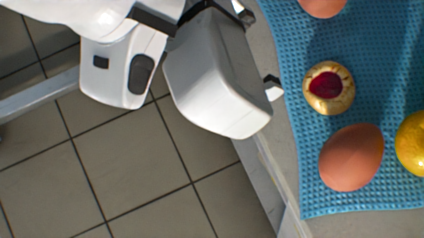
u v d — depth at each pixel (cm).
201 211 169.7
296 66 84.6
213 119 63.3
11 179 173.8
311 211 80.1
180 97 63.3
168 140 174.5
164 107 176.8
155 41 60.8
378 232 79.3
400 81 83.6
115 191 171.9
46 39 183.0
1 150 175.8
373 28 85.5
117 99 61.2
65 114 177.5
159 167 172.9
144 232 169.0
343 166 75.6
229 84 61.3
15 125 177.3
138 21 58.4
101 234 169.3
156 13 59.8
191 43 63.8
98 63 62.4
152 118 176.2
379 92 83.4
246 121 64.2
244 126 64.7
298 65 84.6
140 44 60.2
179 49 64.6
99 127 176.2
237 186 170.9
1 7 186.1
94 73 63.2
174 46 66.4
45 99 165.3
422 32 85.1
